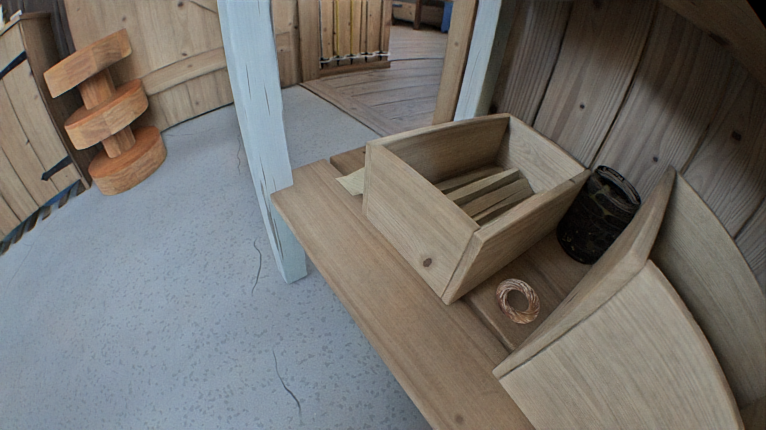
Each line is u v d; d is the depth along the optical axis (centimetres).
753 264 14.7
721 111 12.2
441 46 202.9
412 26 273.5
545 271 34.9
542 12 30.2
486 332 30.1
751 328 12.1
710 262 18.2
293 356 52.7
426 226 28.5
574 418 18.6
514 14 35.0
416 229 30.2
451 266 27.9
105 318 54.5
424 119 105.3
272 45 24.8
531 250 36.9
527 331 30.1
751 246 14.6
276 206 40.7
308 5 93.7
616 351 13.6
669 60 16.3
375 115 103.9
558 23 29.4
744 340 13.3
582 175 30.3
